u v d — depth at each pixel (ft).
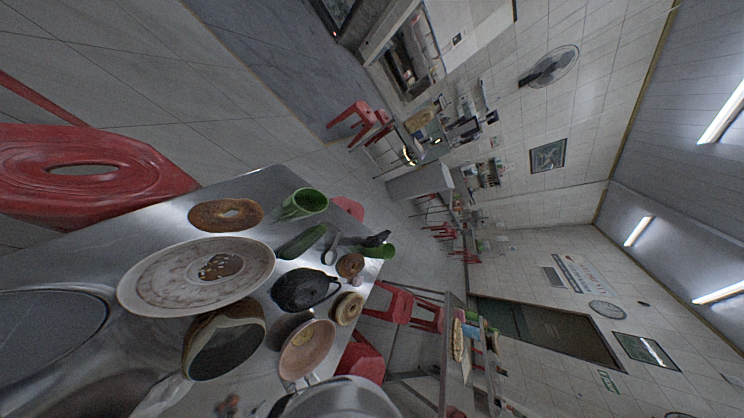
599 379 7.008
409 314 3.600
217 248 0.814
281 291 0.940
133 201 1.171
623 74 6.139
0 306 0.453
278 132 3.621
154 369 0.623
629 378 6.689
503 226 15.811
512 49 6.434
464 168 11.101
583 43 5.830
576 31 5.668
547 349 8.443
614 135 7.705
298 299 0.927
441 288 9.007
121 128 1.969
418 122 4.050
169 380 0.621
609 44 5.689
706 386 5.843
